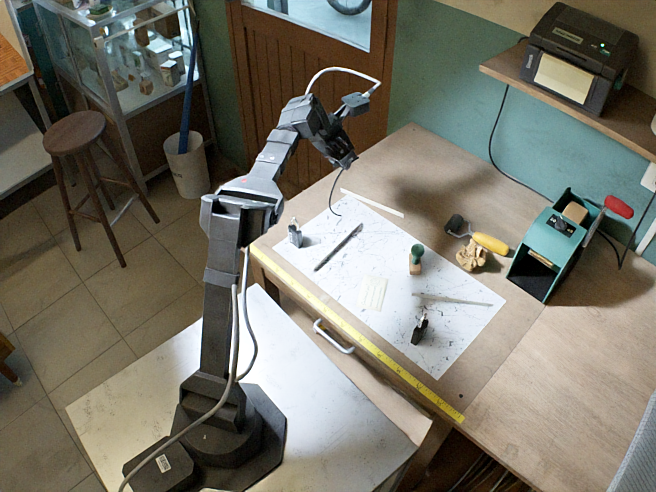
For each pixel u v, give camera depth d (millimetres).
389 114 1512
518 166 1258
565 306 993
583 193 1144
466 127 1316
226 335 659
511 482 1274
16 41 1929
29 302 1931
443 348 929
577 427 808
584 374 882
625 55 713
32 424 1555
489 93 1193
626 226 1092
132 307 1934
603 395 848
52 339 1812
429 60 1272
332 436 800
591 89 757
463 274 1052
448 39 1184
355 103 929
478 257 1021
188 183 2281
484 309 990
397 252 1093
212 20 1923
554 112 1081
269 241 1114
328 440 796
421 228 1144
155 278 2038
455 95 1279
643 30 797
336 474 755
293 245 1105
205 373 680
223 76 2125
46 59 2433
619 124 777
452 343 937
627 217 813
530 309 989
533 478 749
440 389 872
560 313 981
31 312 1896
